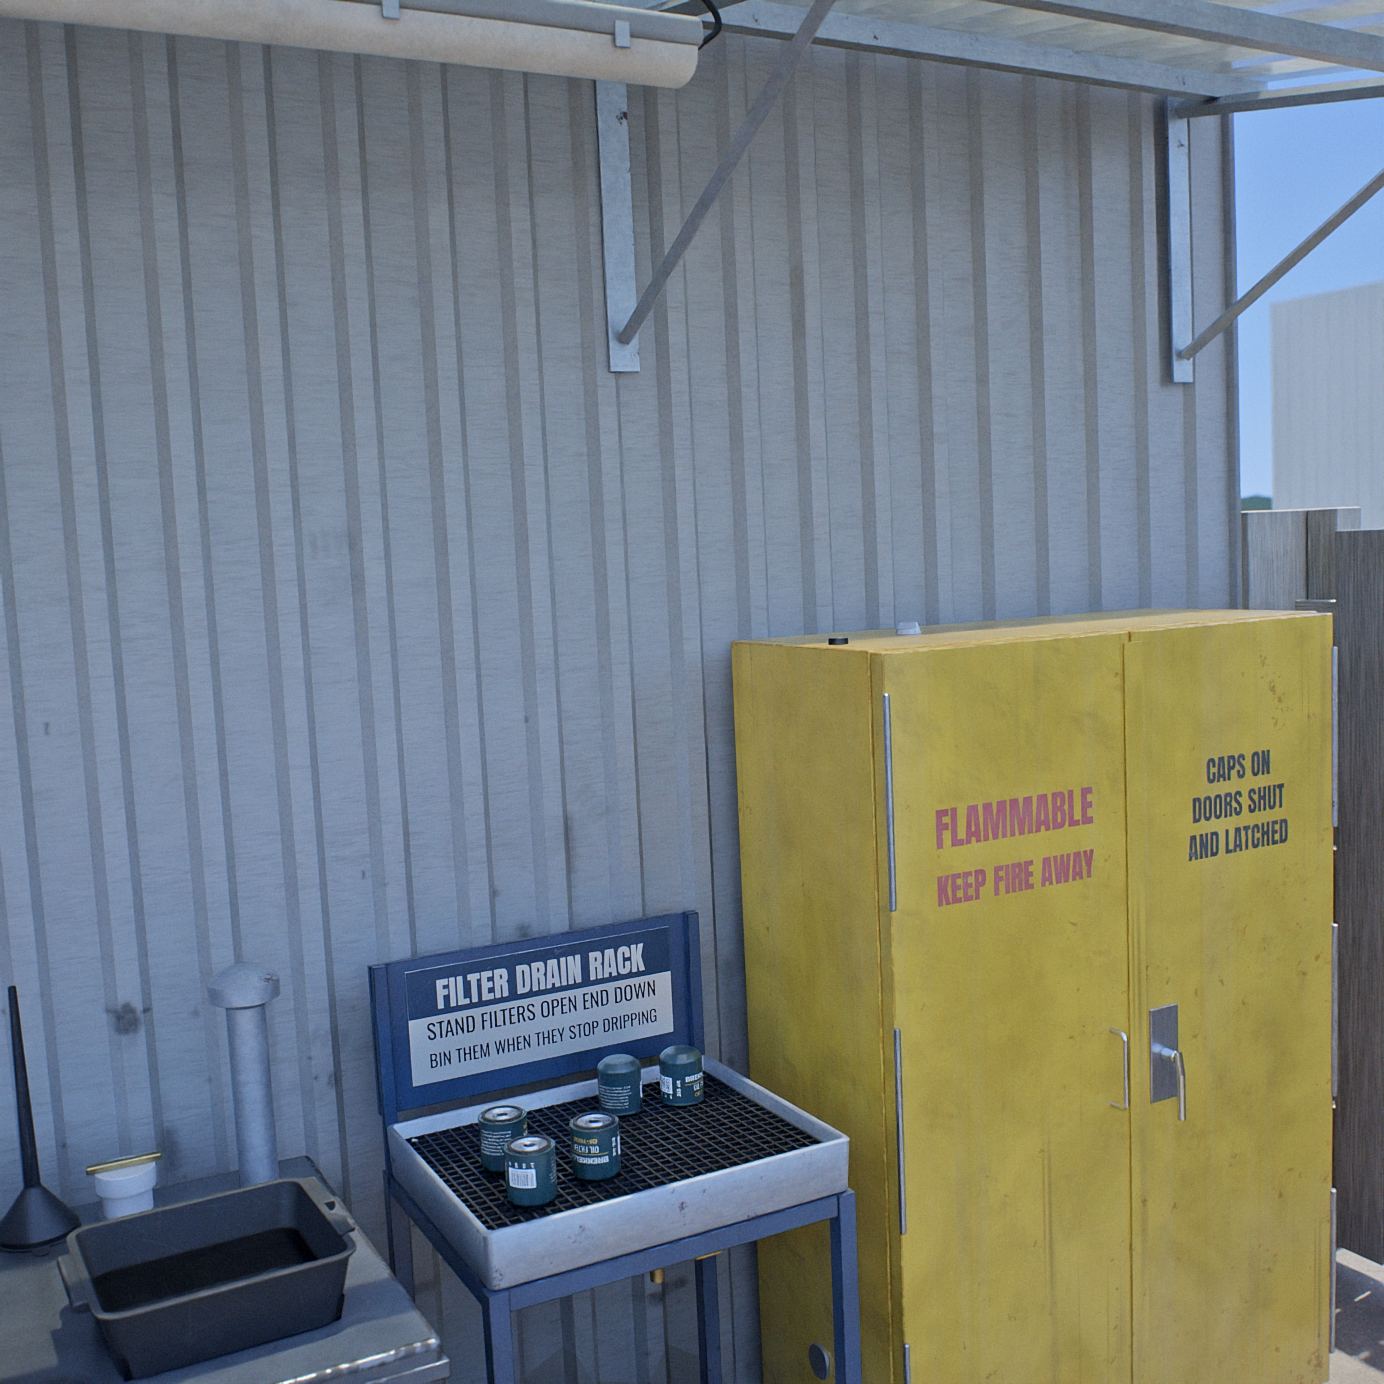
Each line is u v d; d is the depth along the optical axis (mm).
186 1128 2487
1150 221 3333
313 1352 1826
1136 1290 2776
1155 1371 2822
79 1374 1793
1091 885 2658
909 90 3029
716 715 2915
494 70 2608
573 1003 2657
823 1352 2756
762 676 2751
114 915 2390
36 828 2347
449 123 2586
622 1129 2491
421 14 1857
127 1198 2200
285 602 2487
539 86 2658
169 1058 2467
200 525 2415
